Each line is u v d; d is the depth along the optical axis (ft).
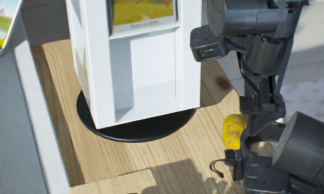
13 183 3.558
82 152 3.844
